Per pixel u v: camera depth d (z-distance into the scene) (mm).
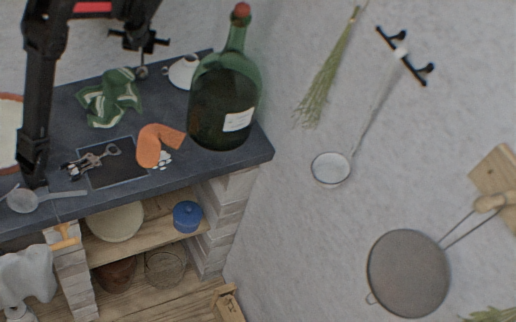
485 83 677
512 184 667
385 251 999
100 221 1644
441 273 841
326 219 1168
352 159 1002
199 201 1708
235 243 1800
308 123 1109
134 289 2026
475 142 722
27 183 1176
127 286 1960
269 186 1392
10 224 1150
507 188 676
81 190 1194
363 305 1139
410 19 759
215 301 1905
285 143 1231
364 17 846
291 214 1322
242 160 1260
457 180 775
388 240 979
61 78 1332
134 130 1287
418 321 973
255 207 1529
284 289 1524
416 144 830
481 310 760
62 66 1299
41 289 1341
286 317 1579
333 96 994
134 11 1031
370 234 1027
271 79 1194
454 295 861
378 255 1025
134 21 1055
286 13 1050
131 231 1627
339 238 1142
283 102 1178
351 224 1079
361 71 896
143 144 1263
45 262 1251
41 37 894
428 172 825
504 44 635
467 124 725
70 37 1232
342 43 878
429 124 791
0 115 1242
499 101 667
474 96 699
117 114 1276
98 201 1188
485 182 705
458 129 742
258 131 1303
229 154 1266
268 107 1252
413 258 890
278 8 1071
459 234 806
